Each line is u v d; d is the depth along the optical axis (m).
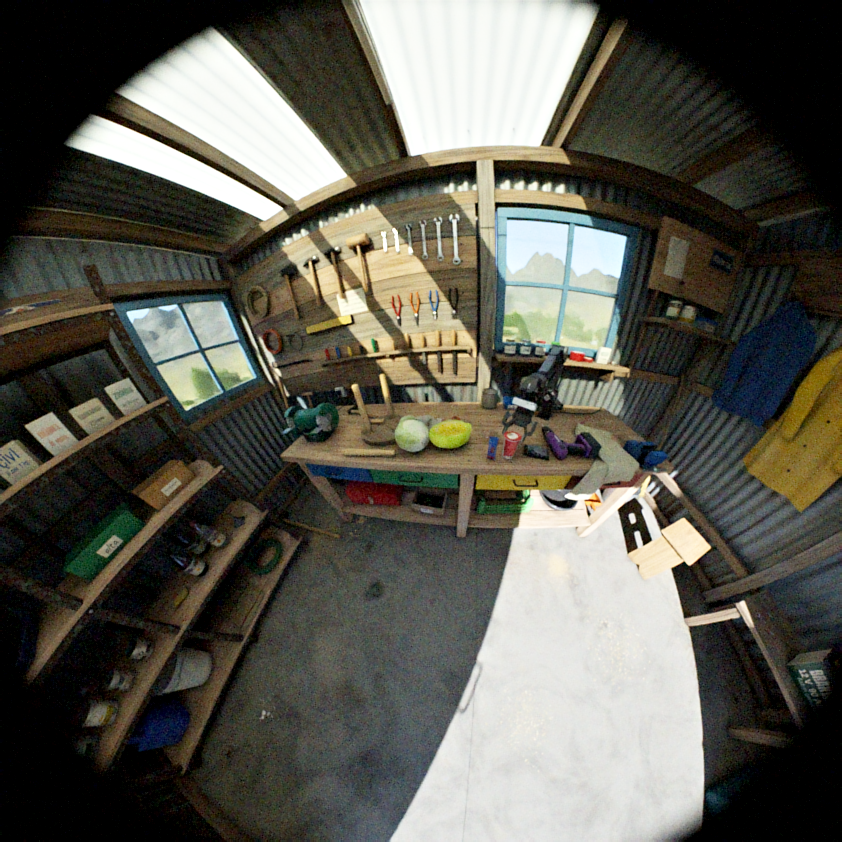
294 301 0.870
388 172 0.439
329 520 1.435
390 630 0.780
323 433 0.926
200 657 0.366
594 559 0.939
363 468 0.861
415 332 0.984
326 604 0.883
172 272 0.433
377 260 0.738
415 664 0.633
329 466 0.903
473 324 0.910
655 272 0.479
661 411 1.008
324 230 0.640
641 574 0.747
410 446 0.723
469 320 0.899
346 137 0.283
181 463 0.519
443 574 1.047
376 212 0.587
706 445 0.679
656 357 0.797
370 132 0.280
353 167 0.450
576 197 0.405
